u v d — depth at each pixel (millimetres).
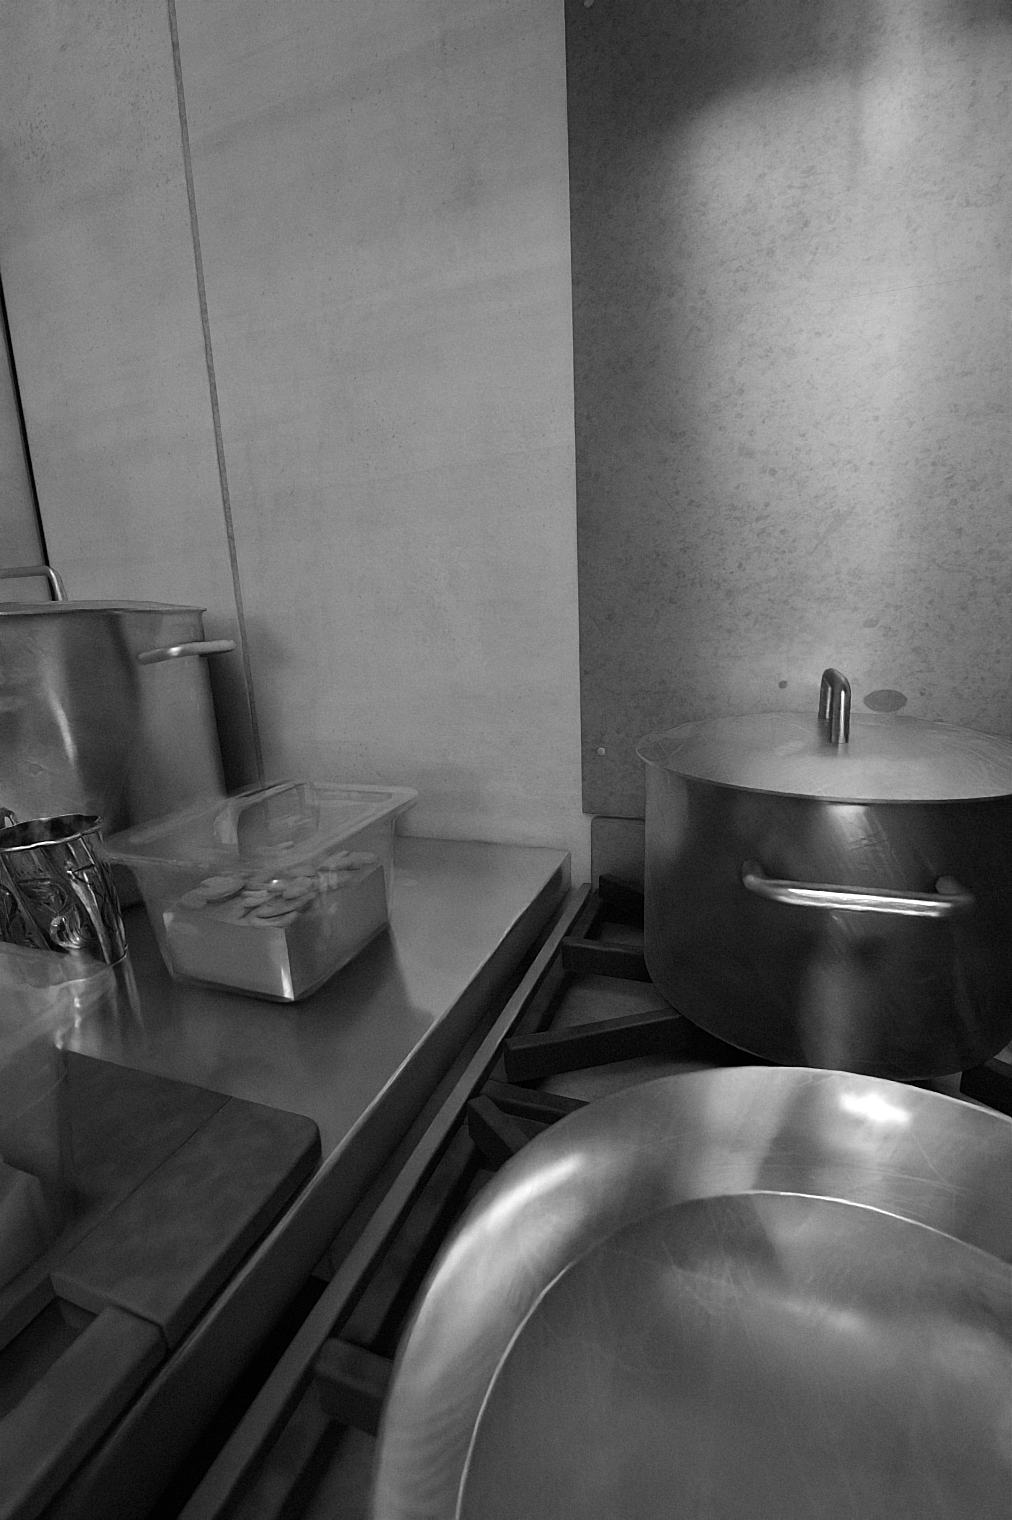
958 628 499
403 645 680
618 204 513
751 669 559
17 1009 412
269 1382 230
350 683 713
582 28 492
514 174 539
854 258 467
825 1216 248
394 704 700
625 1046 383
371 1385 203
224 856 660
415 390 613
